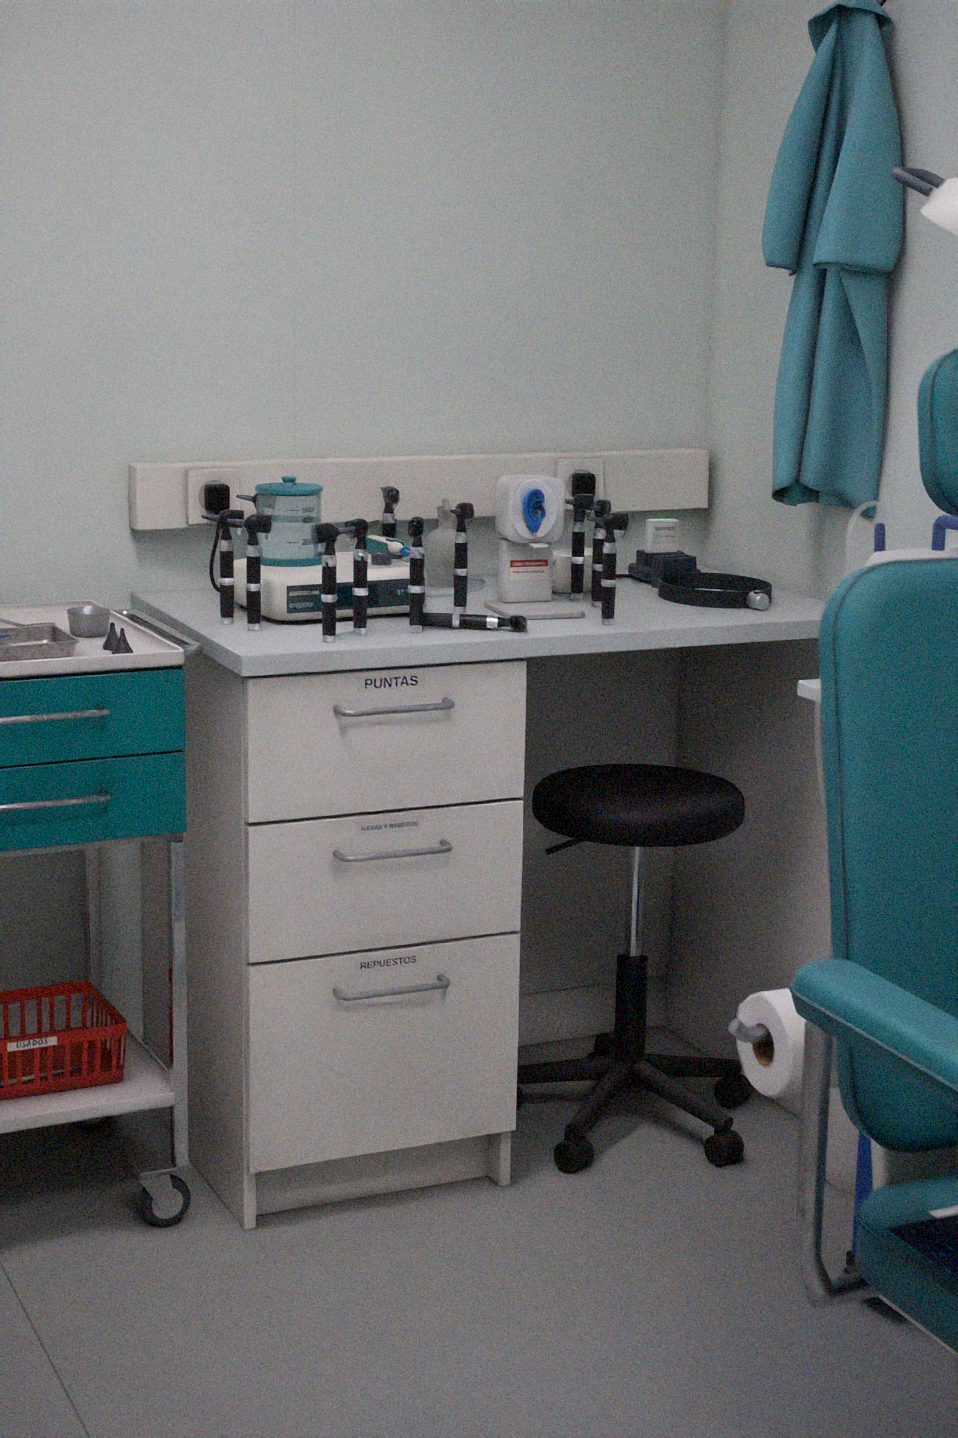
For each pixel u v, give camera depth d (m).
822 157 3.248
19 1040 3.043
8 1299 2.910
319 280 3.425
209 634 3.055
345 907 3.061
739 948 3.696
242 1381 2.715
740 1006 2.229
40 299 3.254
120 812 2.945
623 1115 3.556
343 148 3.397
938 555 2.886
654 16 3.566
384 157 3.427
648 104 3.594
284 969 3.041
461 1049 3.184
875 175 3.155
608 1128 3.504
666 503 3.706
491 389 3.583
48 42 3.183
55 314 3.267
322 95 3.367
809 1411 2.670
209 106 3.299
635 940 3.444
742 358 3.644
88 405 3.316
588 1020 3.895
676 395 3.725
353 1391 2.696
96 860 3.387
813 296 3.277
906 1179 2.136
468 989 3.169
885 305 3.232
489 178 3.506
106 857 3.474
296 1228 3.133
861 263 3.171
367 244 3.445
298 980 3.054
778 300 3.531
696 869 3.812
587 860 3.813
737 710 3.646
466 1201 3.230
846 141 3.159
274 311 3.405
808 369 3.301
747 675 3.609
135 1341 2.807
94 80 3.221
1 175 3.194
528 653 3.086
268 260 3.385
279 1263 3.026
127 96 3.246
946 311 3.130
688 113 3.627
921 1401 2.698
